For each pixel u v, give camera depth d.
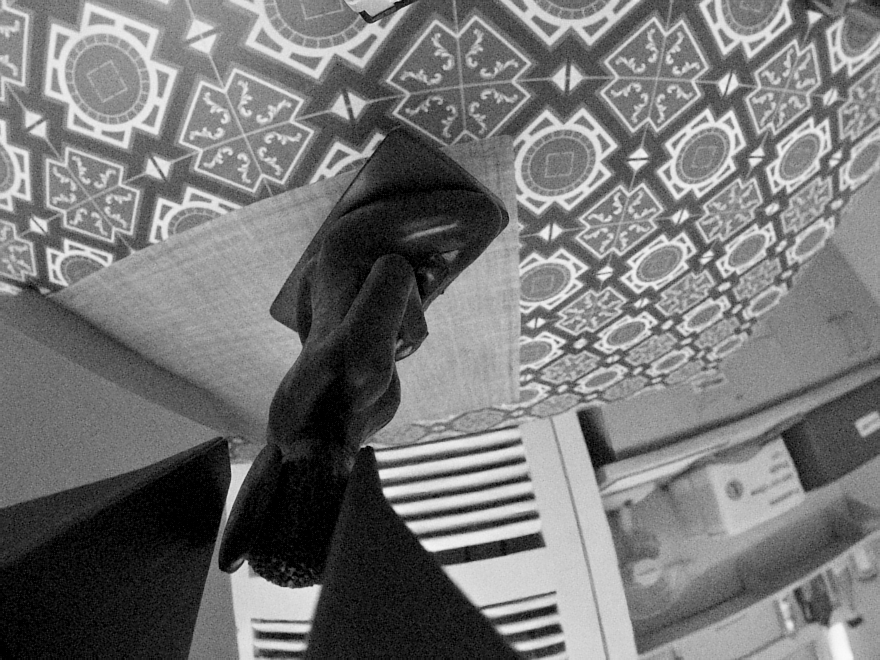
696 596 0.978
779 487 0.772
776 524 1.039
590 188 0.227
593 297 0.325
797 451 0.836
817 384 0.753
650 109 0.180
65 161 0.146
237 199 0.198
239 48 0.132
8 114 0.114
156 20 0.110
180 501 0.068
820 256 0.983
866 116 0.170
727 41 0.142
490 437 0.819
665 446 0.757
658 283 0.321
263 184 0.194
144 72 0.127
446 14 0.136
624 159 0.209
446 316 0.316
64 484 0.181
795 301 0.902
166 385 0.311
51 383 0.196
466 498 0.753
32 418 0.174
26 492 0.153
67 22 0.096
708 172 0.219
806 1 0.109
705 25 0.136
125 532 0.051
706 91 0.169
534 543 1.181
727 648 0.846
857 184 0.229
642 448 0.764
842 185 0.230
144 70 0.126
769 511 0.749
